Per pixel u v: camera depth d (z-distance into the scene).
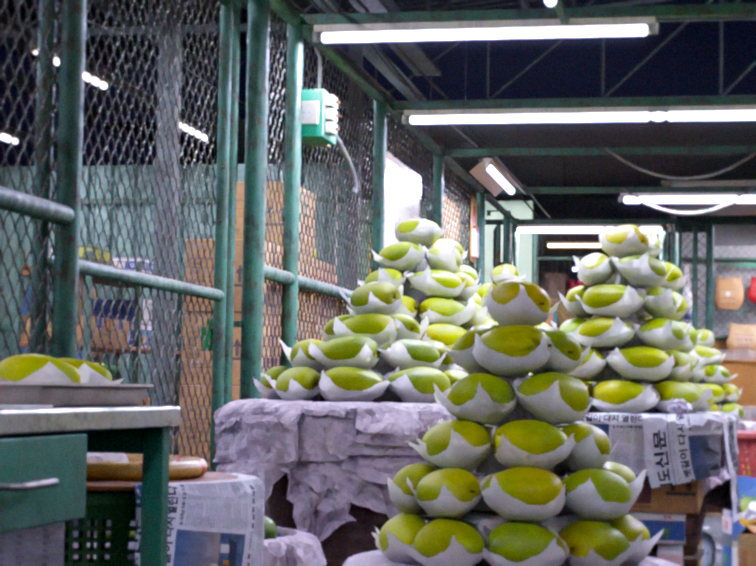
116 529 2.789
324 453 4.009
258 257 5.591
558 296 16.095
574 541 3.057
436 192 9.448
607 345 4.512
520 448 3.094
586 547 3.042
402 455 3.999
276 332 6.171
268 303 5.923
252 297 5.577
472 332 3.294
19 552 2.713
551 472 3.085
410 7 16.915
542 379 3.172
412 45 12.332
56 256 3.955
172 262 8.817
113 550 2.792
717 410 7.275
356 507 4.100
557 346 3.247
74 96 3.976
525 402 3.167
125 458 3.008
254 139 5.610
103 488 2.739
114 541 2.790
